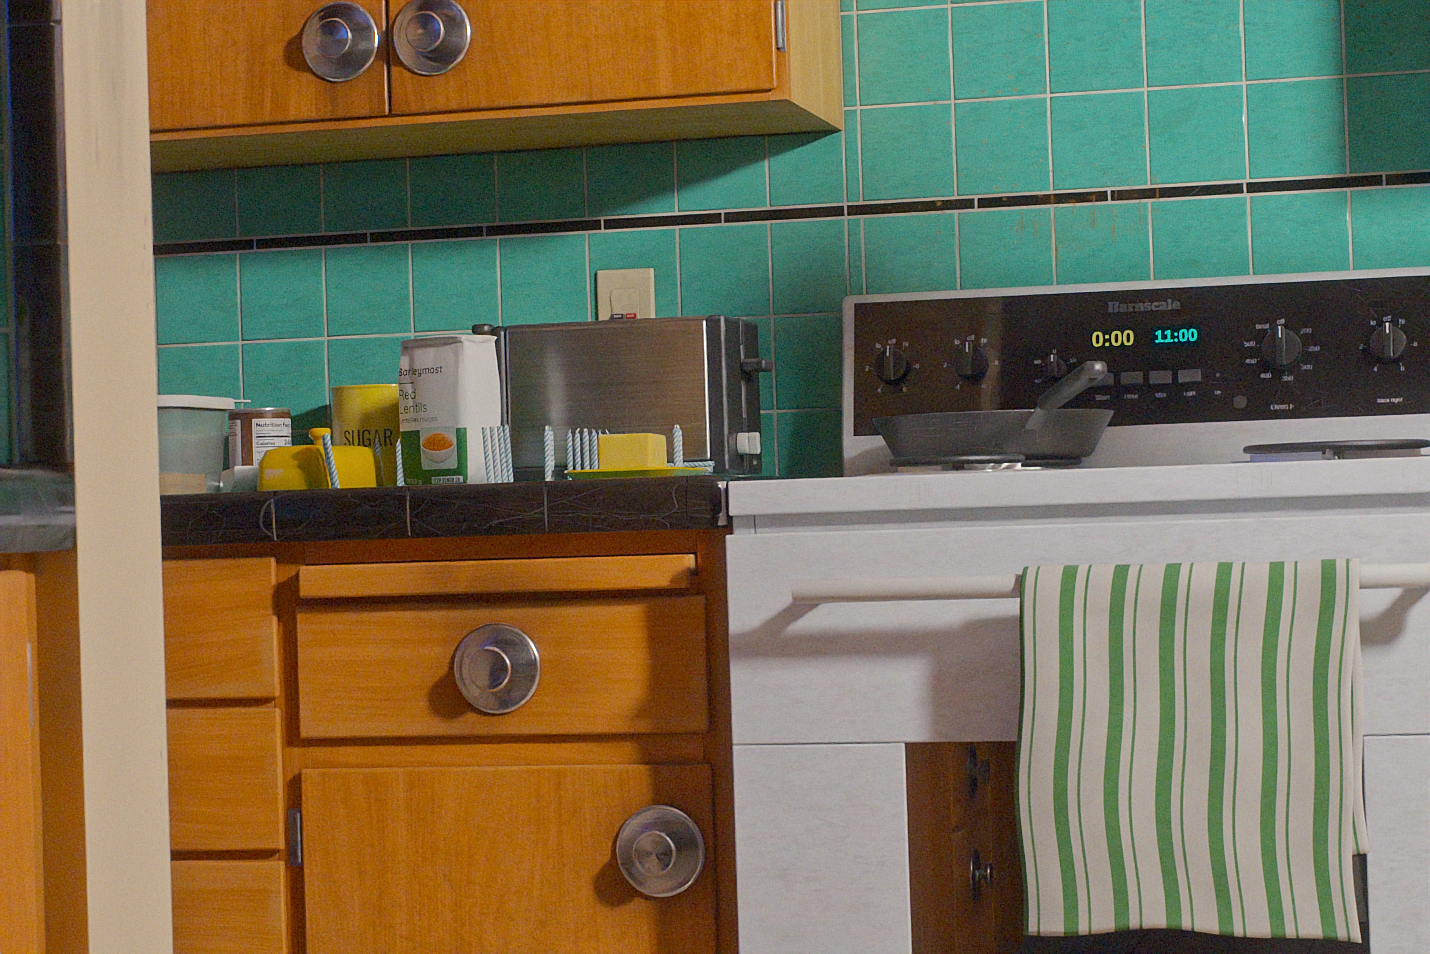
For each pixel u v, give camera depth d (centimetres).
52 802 186.9
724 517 300.0
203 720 314.4
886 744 291.4
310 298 376.2
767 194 362.9
